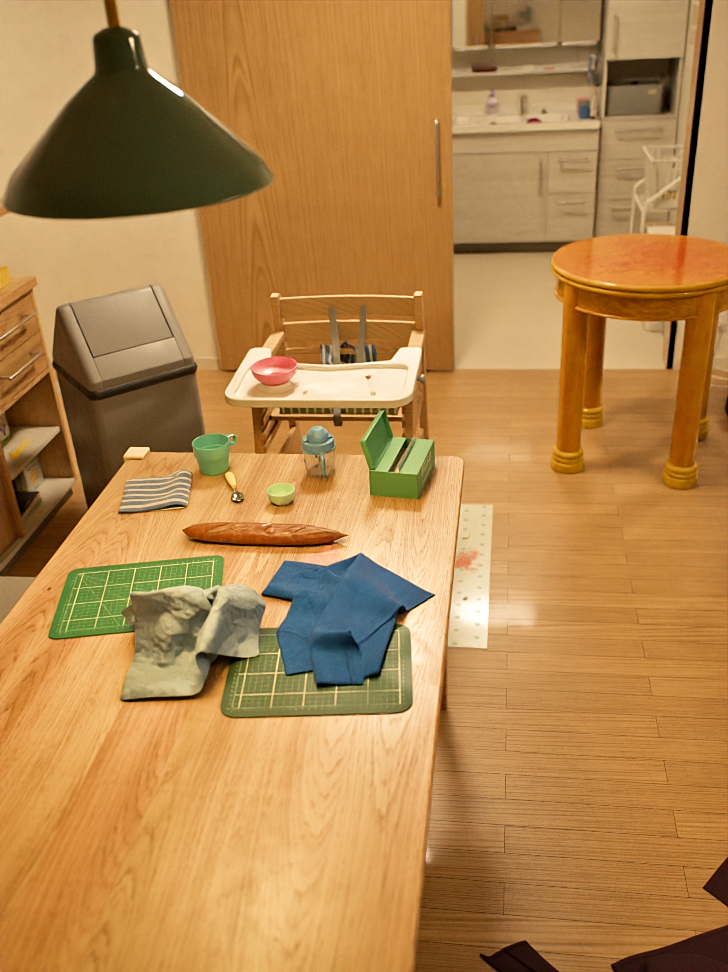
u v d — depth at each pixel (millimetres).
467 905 1929
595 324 3620
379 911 1132
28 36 3982
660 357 4434
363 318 2908
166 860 1215
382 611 1626
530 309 5135
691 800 2133
